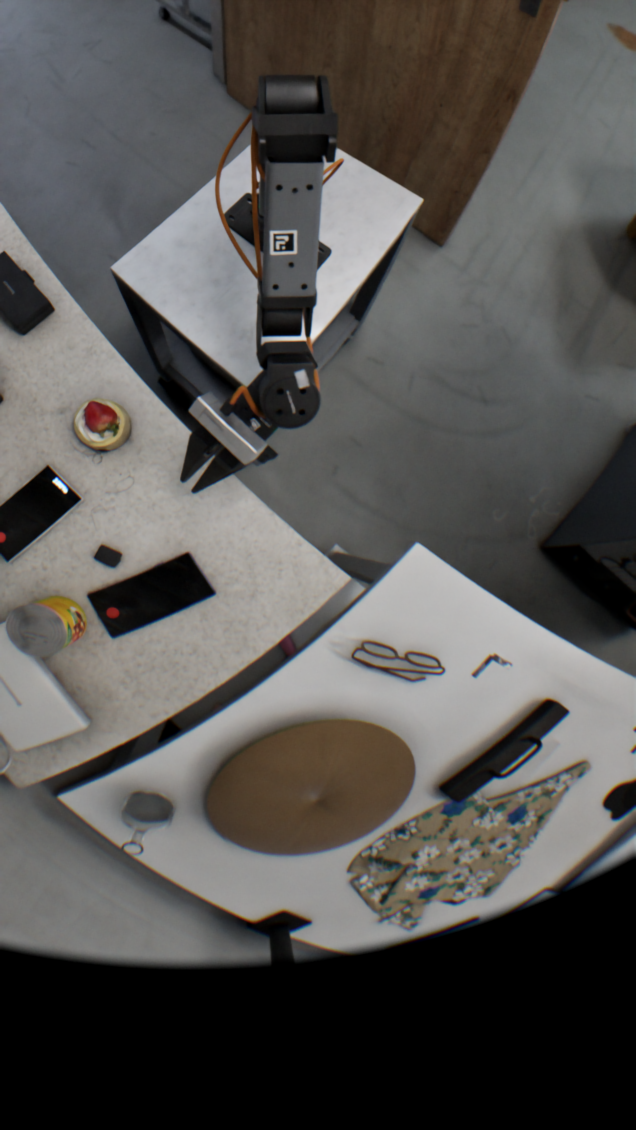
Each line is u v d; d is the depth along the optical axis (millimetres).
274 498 1094
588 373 1188
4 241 921
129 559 518
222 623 442
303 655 408
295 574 489
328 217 920
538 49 1041
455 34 1209
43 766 248
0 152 2047
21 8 2765
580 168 1753
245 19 1852
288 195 555
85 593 477
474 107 1260
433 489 1047
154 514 569
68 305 825
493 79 1176
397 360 1349
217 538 539
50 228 1780
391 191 947
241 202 948
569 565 748
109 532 549
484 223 1650
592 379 1170
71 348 768
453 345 1355
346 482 1104
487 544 892
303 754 259
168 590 477
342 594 746
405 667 367
